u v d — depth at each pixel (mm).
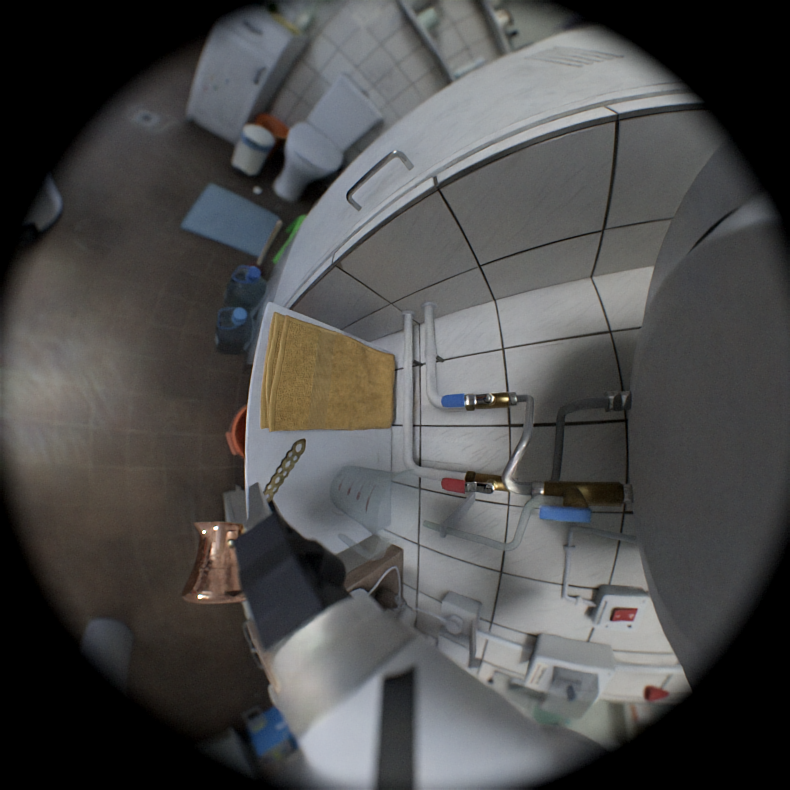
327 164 708
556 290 292
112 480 285
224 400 708
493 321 372
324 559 91
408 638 52
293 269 450
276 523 99
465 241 234
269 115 499
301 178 759
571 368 270
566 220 164
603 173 89
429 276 316
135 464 372
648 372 93
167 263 465
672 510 54
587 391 250
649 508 79
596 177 97
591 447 234
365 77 405
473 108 126
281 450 274
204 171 470
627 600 114
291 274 450
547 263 246
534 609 215
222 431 686
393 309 427
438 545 371
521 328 333
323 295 364
